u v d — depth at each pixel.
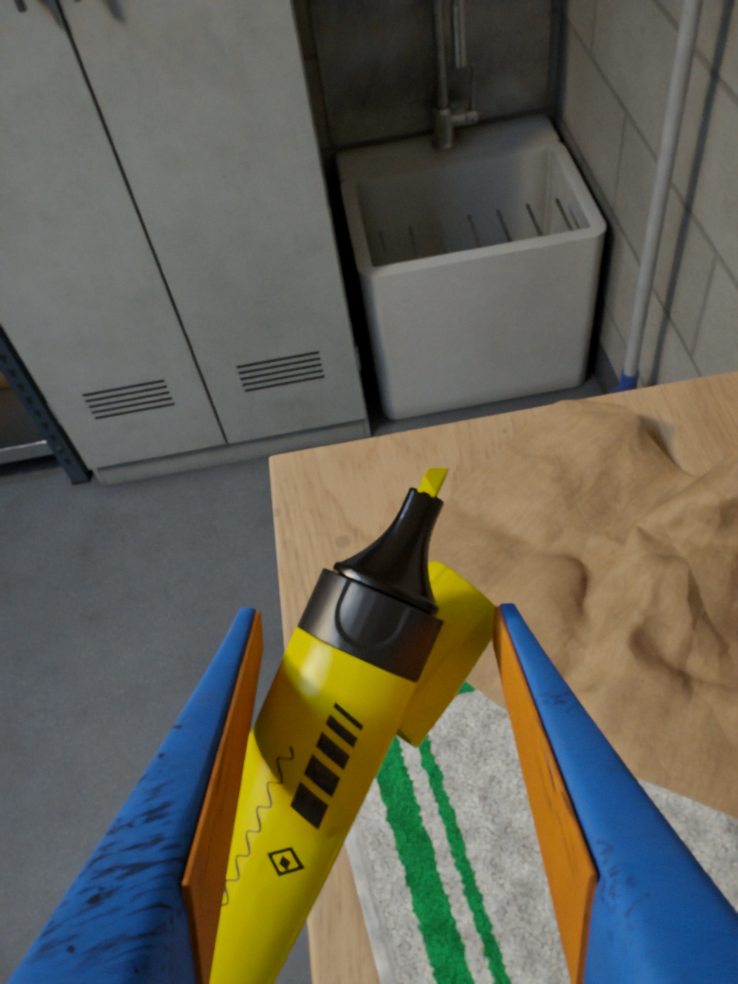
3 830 1.425
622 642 0.495
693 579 0.511
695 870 0.109
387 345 1.703
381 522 0.607
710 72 1.112
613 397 0.653
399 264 1.578
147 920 0.102
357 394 1.728
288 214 1.385
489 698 0.509
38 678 1.593
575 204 1.655
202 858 0.117
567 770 0.130
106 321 1.500
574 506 0.578
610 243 1.639
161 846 0.114
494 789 0.480
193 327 1.537
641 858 0.111
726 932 0.099
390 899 0.451
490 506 0.599
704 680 0.496
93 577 1.719
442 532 0.588
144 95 1.205
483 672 0.516
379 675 0.167
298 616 0.567
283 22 1.155
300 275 1.482
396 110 1.787
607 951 0.105
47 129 1.223
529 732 0.149
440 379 1.799
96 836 1.401
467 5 1.644
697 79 1.152
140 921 0.102
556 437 0.606
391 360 1.736
